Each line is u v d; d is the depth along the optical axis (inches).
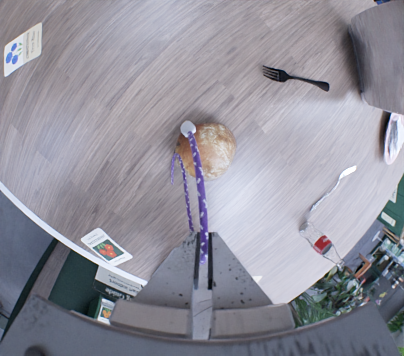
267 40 9.46
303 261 20.88
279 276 21.07
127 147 11.00
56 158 10.22
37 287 17.52
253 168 13.16
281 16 8.66
